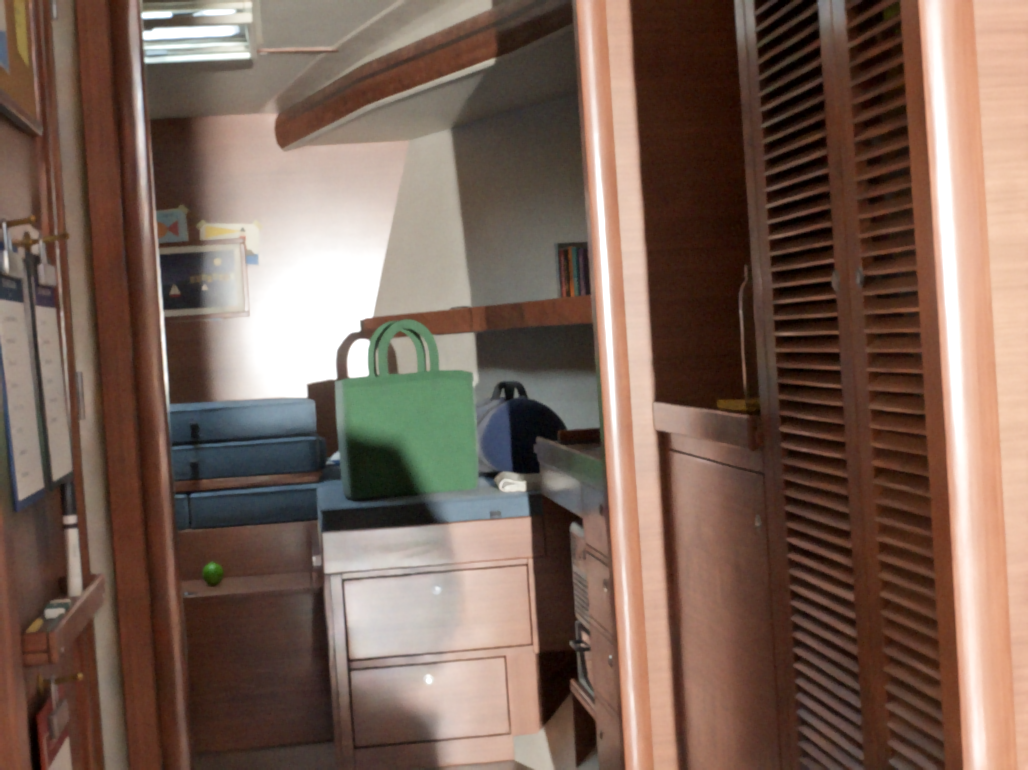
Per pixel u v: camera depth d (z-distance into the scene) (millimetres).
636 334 2984
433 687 4225
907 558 1830
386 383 4290
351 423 4276
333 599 4191
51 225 1967
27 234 1808
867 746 1985
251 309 6130
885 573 1892
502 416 4588
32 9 1905
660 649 2999
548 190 5258
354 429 4276
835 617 2097
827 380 2057
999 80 1517
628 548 2976
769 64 2322
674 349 2993
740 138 3002
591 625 3628
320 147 6152
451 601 4227
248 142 6119
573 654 4269
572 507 3774
